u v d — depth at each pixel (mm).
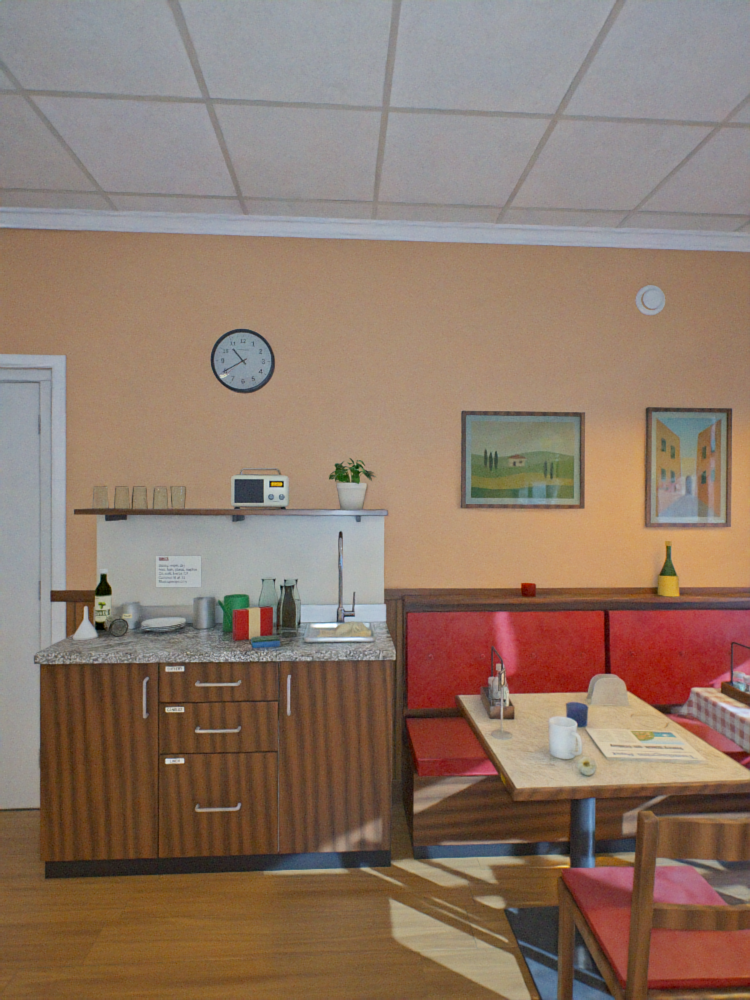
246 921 1941
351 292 2684
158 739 2139
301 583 2650
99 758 2121
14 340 2593
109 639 2303
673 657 2635
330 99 1840
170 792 2138
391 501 2704
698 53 1645
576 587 2755
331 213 2577
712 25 1548
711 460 2780
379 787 2186
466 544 2728
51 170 2248
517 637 2598
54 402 2590
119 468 2627
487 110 1890
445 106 1872
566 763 1571
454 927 1918
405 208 2530
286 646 2206
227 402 2654
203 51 1646
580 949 1766
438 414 2714
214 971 1735
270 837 2162
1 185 2358
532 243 2719
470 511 2728
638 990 1133
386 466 2701
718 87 1780
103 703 2120
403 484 2707
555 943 1833
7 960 1772
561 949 1519
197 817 2145
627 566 2777
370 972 1734
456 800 2245
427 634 2577
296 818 2168
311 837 2172
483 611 2623
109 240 2615
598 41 1601
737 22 1538
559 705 2014
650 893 1108
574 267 2747
